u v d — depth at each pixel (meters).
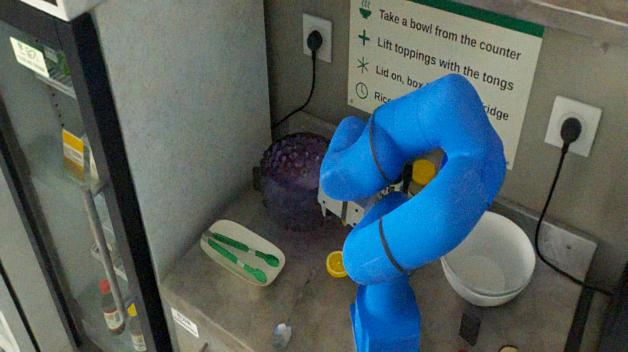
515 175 1.213
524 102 1.119
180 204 1.312
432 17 1.156
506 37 1.080
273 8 1.419
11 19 1.045
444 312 1.153
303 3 1.352
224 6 1.244
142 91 1.103
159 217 1.259
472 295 1.088
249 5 1.322
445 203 0.716
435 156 1.321
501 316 1.138
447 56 1.177
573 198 1.154
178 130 1.230
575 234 1.167
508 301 1.162
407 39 1.217
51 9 0.931
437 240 0.733
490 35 1.098
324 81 1.428
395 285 1.005
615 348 0.842
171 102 1.184
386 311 1.044
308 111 1.514
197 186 1.349
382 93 1.327
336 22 1.318
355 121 0.939
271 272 1.226
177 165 1.261
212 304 1.203
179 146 1.248
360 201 1.015
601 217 1.135
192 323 1.264
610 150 1.061
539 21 0.761
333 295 1.200
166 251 1.317
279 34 1.448
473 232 1.216
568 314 1.132
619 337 0.838
